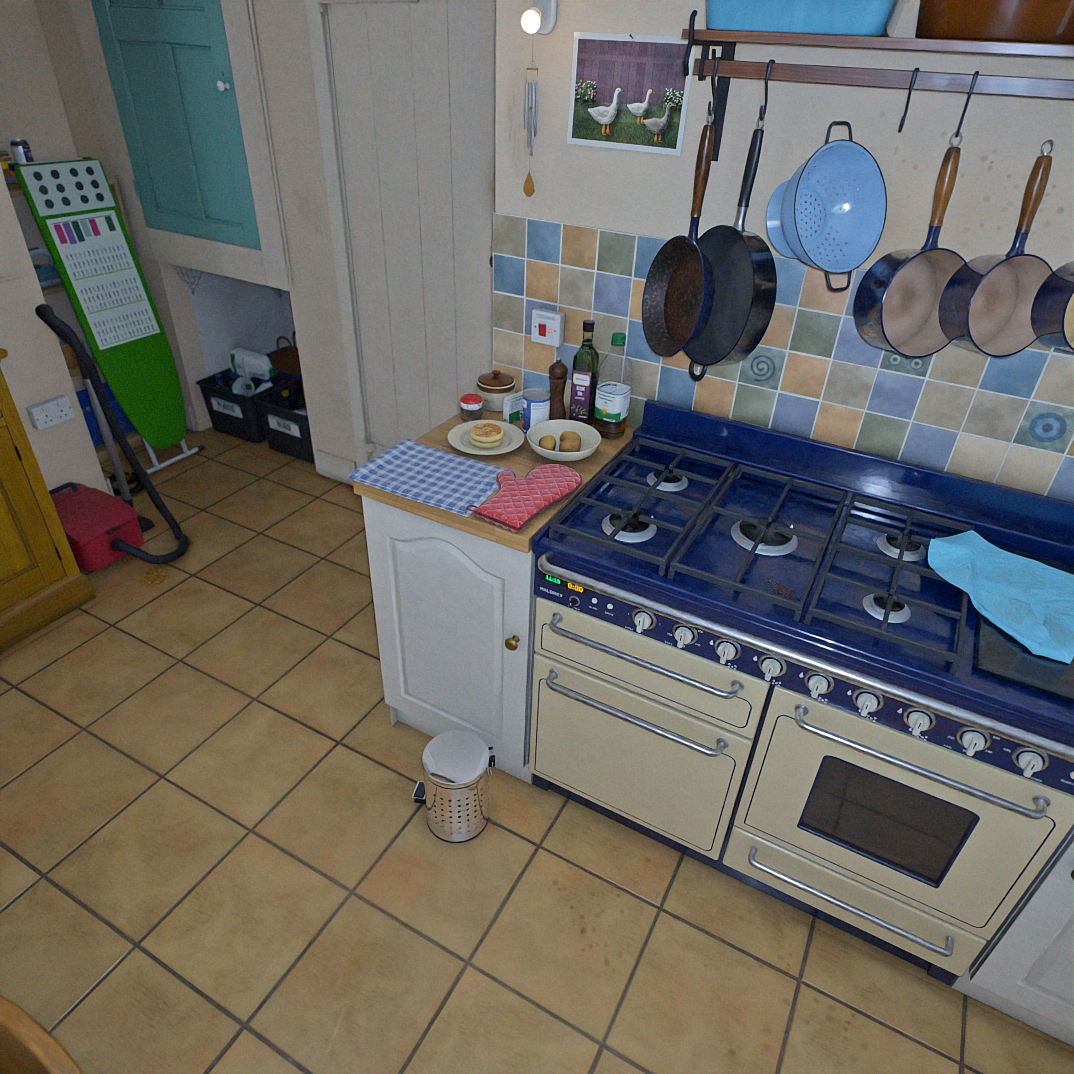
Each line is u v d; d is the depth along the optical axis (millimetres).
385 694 2176
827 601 1464
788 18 1256
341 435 3371
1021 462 1624
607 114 1692
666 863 1944
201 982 1656
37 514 2462
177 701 2336
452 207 2548
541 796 2099
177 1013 1603
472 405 2011
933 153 1443
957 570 1474
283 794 2070
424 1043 1575
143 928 1749
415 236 2674
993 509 1669
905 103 1426
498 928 1784
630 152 1711
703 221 1707
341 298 2958
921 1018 1656
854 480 1787
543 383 2121
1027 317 1403
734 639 1367
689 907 1847
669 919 1820
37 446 2886
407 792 2092
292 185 2828
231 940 1735
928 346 1465
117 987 1641
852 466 1776
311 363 3241
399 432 3186
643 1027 1618
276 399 3716
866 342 1657
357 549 3057
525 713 1904
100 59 2953
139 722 2260
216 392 3705
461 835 1949
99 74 2994
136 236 3353
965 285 1339
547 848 1967
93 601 2717
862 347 1666
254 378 3961
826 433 1799
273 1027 1588
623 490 1792
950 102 1393
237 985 1654
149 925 1756
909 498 1725
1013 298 1422
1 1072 888
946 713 1231
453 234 2596
